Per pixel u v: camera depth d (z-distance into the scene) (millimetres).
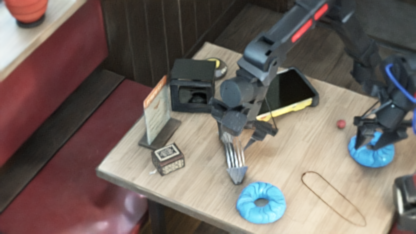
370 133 1849
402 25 3382
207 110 2249
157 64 3180
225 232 2849
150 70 3145
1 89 2286
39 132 2588
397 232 2266
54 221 2357
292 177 2083
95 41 2630
